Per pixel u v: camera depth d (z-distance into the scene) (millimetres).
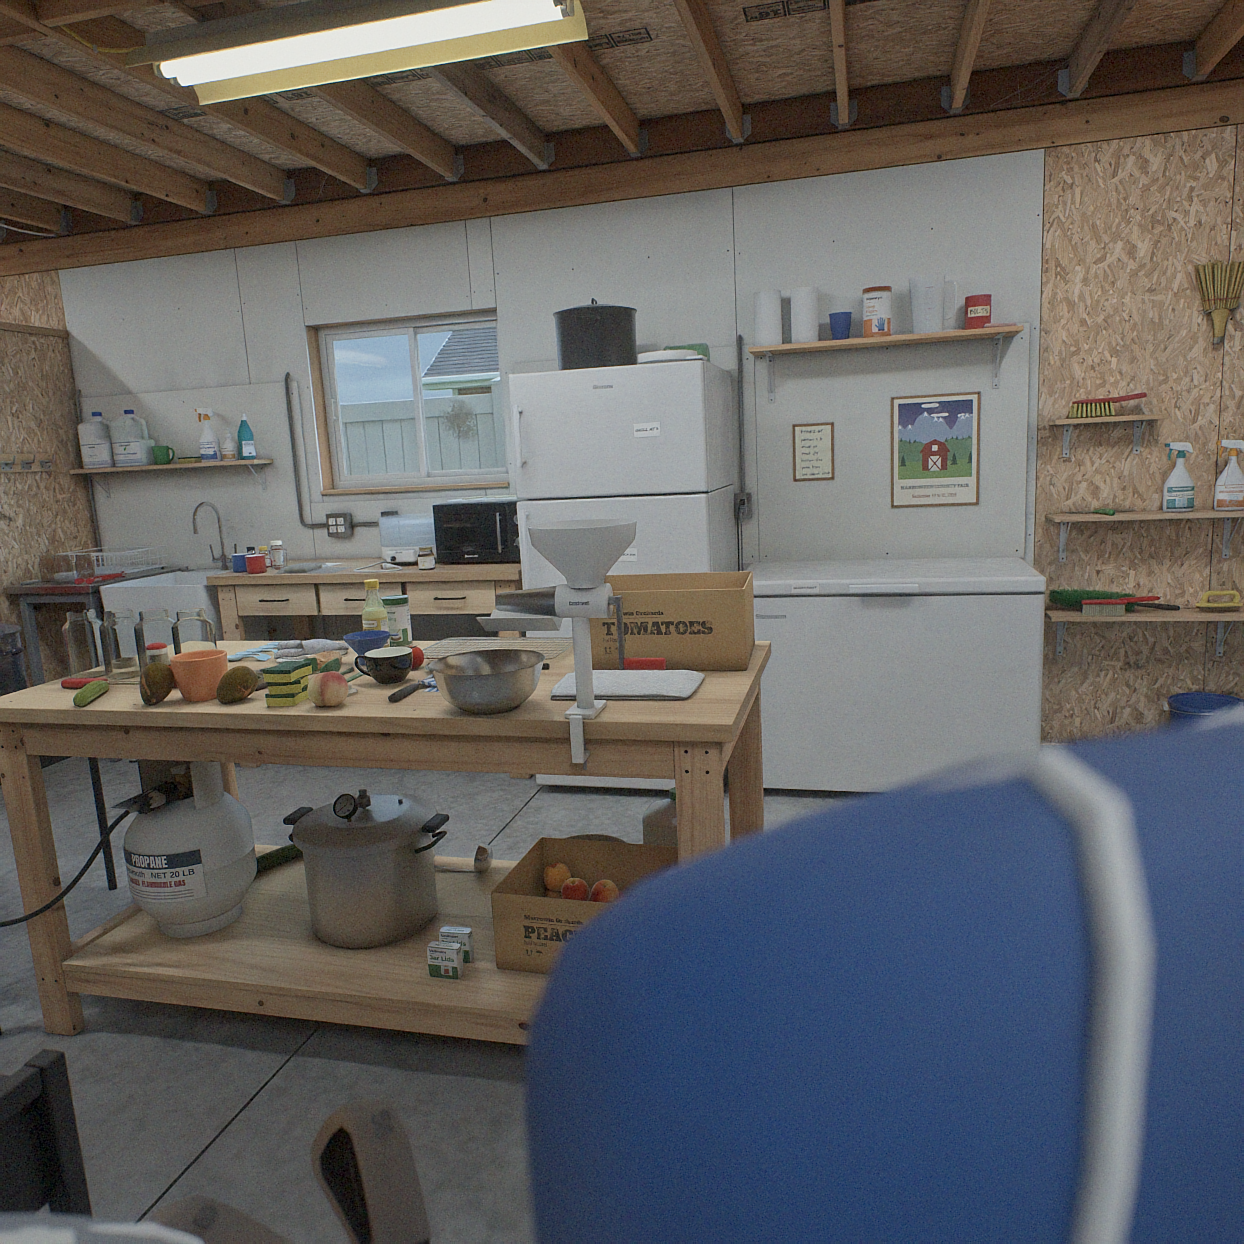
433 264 4391
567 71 3105
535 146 3974
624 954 160
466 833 3523
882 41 3342
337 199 4615
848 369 4009
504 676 1839
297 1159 1908
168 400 4865
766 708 3648
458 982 2154
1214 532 3787
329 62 2742
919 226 3850
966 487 3972
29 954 2793
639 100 3783
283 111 3698
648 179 4082
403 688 2102
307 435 4716
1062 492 3900
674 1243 148
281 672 2049
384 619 2558
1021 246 3771
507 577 3900
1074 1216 116
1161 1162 113
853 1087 123
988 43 3407
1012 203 3751
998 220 3774
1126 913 107
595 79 3334
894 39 3330
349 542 4755
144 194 4647
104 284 4846
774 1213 134
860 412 4029
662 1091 145
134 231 4748
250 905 2590
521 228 4258
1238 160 3538
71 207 4762
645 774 1852
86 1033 2380
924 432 3973
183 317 4768
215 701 2140
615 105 3608
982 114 3721
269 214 4550
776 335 3952
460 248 4345
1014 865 117
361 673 2334
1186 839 112
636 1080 150
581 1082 166
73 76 3241
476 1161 1877
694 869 169
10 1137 727
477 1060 2191
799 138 3903
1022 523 3949
